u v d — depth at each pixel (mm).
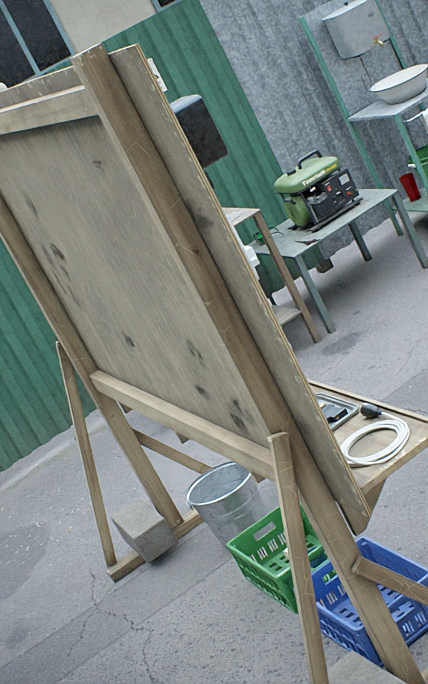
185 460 4566
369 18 6079
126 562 4466
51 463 5939
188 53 6065
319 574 3544
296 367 2505
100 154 2825
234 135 6262
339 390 3135
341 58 6273
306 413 2611
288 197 5827
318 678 2819
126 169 2720
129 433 4399
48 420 6050
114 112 2413
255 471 3074
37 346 5954
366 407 2904
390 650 2928
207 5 6067
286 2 6280
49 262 4001
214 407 3238
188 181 2419
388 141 6683
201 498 4328
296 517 2721
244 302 2547
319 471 2754
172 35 6021
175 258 2552
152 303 3180
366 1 6058
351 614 3532
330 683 2995
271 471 2945
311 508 2760
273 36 6257
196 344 3042
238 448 3102
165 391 3618
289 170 5825
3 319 5852
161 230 2525
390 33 6364
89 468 4399
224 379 3005
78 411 4348
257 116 6301
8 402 5943
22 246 4119
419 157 6395
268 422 2676
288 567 3944
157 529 4364
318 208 5737
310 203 5756
